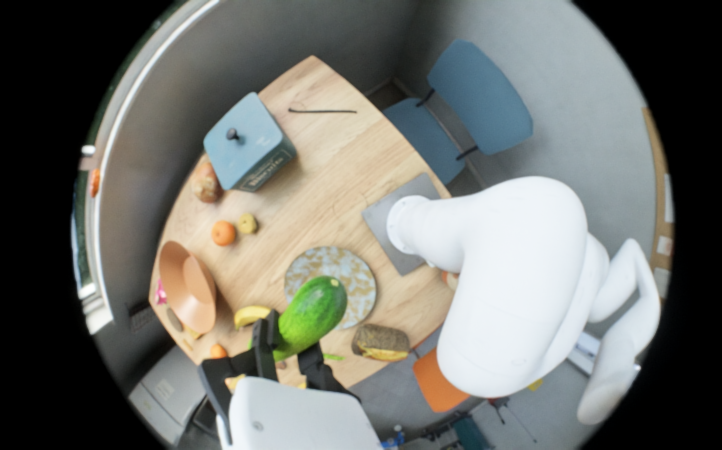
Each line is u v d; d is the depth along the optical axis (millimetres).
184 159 352
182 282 309
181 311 274
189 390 479
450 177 676
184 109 221
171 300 260
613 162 174
